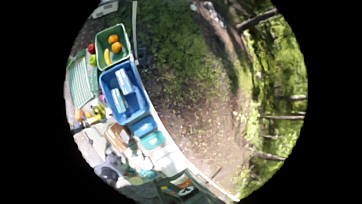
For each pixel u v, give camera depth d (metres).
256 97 3.707
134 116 0.349
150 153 0.446
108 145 0.305
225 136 1.998
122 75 0.307
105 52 0.322
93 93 0.295
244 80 2.847
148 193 0.756
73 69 0.185
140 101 0.461
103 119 0.323
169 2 1.439
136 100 0.449
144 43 1.143
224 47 2.317
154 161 0.366
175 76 1.380
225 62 2.206
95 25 0.588
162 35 1.277
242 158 2.861
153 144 0.442
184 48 1.532
